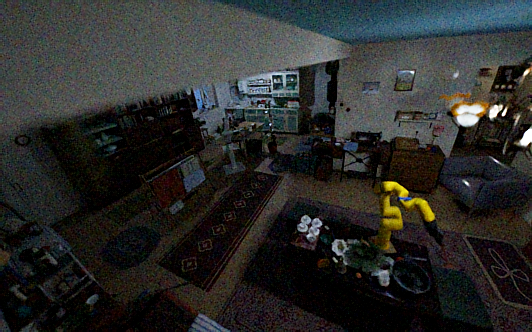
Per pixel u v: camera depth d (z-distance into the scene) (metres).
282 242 2.556
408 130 3.132
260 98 6.651
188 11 0.341
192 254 2.501
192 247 2.602
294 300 1.910
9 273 1.083
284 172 4.162
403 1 0.535
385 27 1.097
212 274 2.203
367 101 3.212
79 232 3.010
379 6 0.579
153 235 2.847
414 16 0.790
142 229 2.973
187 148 5.268
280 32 0.680
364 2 0.521
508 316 1.572
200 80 0.387
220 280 2.166
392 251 1.667
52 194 3.184
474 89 4.093
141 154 4.034
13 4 0.169
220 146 5.810
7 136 2.661
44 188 3.086
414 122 3.043
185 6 0.334
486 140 4.198
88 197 3.438
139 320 1.451
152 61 0.296
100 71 0.239
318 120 4.650
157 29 0.296
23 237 1.830
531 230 2.301
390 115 3.158
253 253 2.449
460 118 0.998
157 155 4.366
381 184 1.601
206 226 2.932
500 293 1.736
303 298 1.920
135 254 2.561
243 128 4.649
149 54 0.291
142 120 4.254
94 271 2.368
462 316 1.325
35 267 1.518
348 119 3.497
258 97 6.669
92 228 3.074
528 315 1.551
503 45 2.233
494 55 2.308
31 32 0.182
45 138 3.030
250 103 6.907
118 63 0.256
